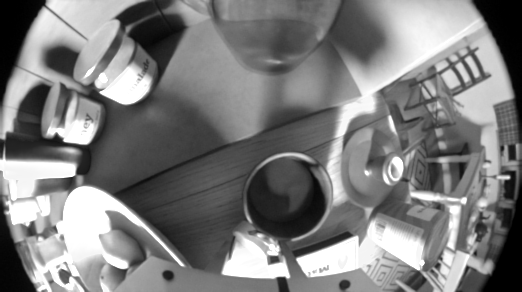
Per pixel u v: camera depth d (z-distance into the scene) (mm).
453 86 699
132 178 160
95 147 161
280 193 179
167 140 165
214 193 185
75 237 113
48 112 68
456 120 793
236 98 169
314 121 193
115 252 118
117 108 165
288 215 178
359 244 185
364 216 187
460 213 366
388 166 141
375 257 183
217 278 60
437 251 81
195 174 186
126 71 108
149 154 163
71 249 100
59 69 79
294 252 173
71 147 120
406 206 140
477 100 438
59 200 149
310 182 180
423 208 115
